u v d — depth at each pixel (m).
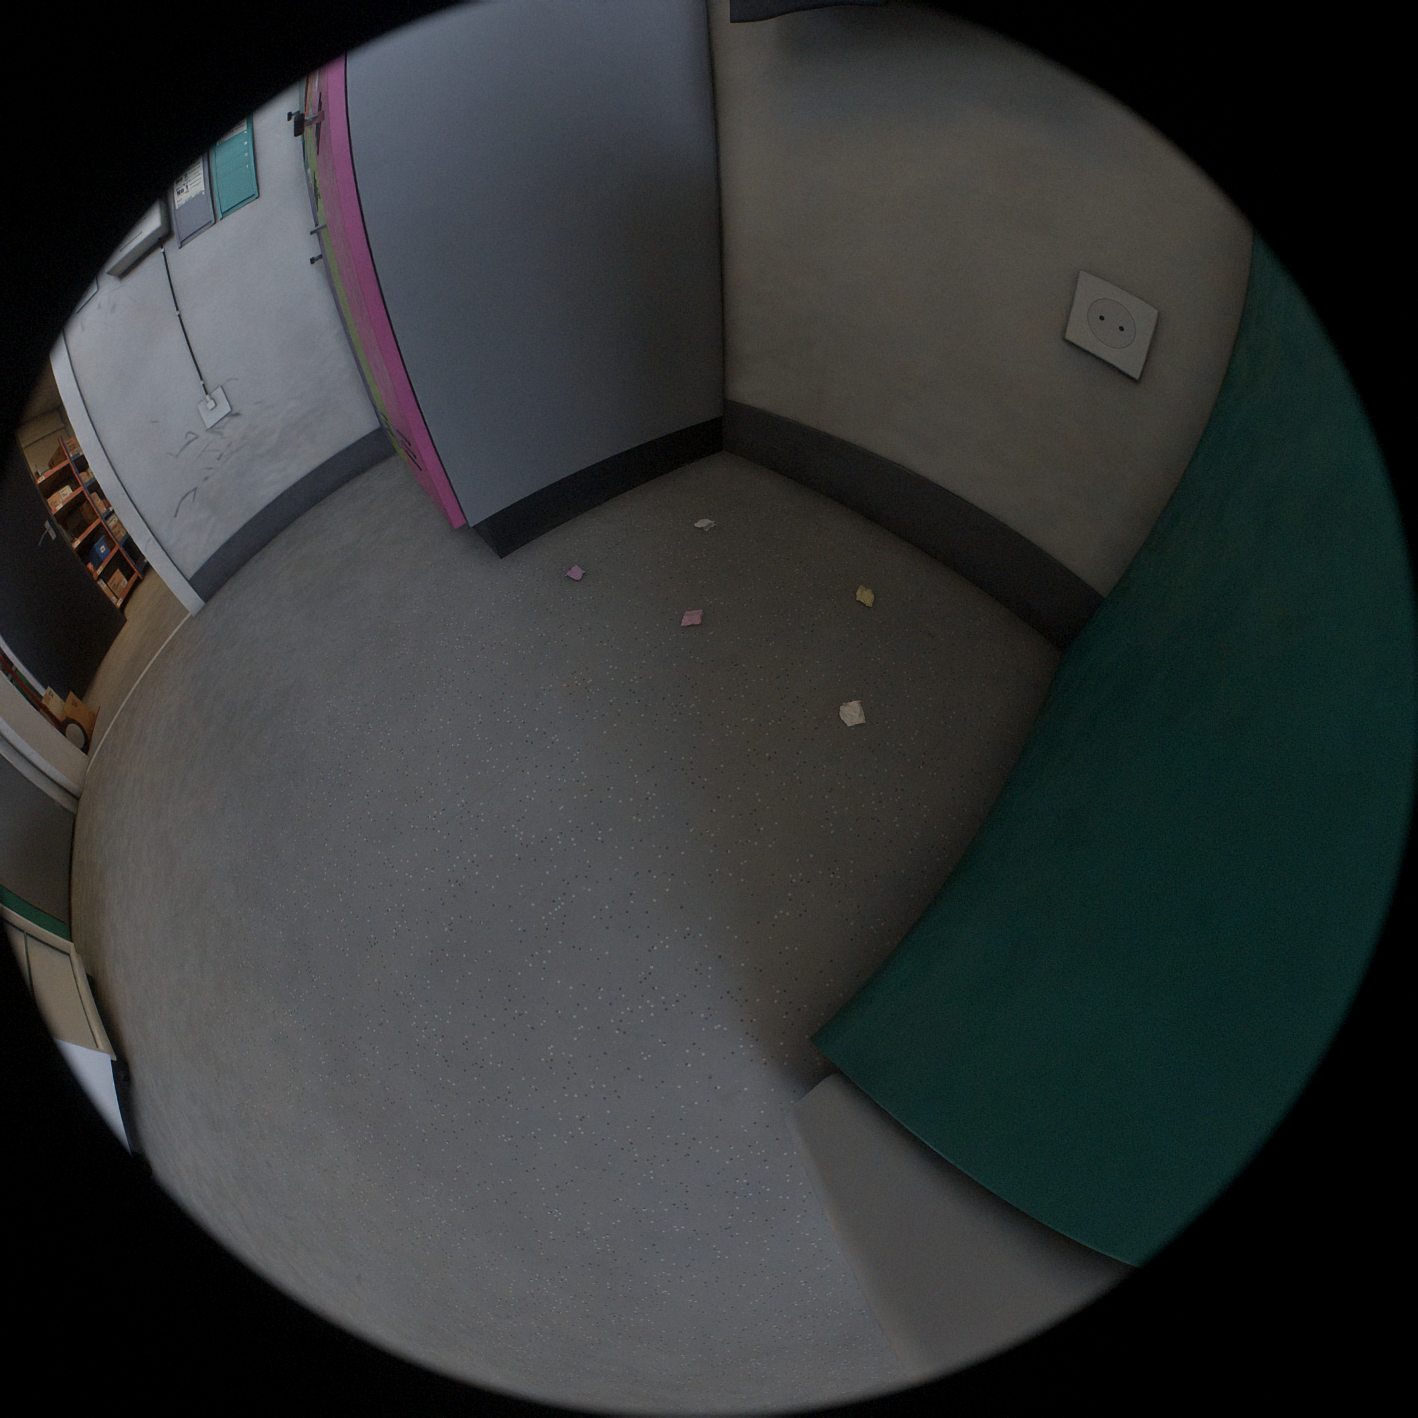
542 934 0.278
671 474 0.629
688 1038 0.234
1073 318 0.166
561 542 0.539
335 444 0.755
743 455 0.649
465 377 0.330
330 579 0.567
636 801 0.339
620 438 0.527
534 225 0.233
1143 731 0.131
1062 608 0.374
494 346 0.324
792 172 0.221
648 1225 0.133
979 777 0.330
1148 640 0.168
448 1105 0.186
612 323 0.388
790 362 0.463
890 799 0.327
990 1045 0.088
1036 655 0.403
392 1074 0.193
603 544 0.529
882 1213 0.050
